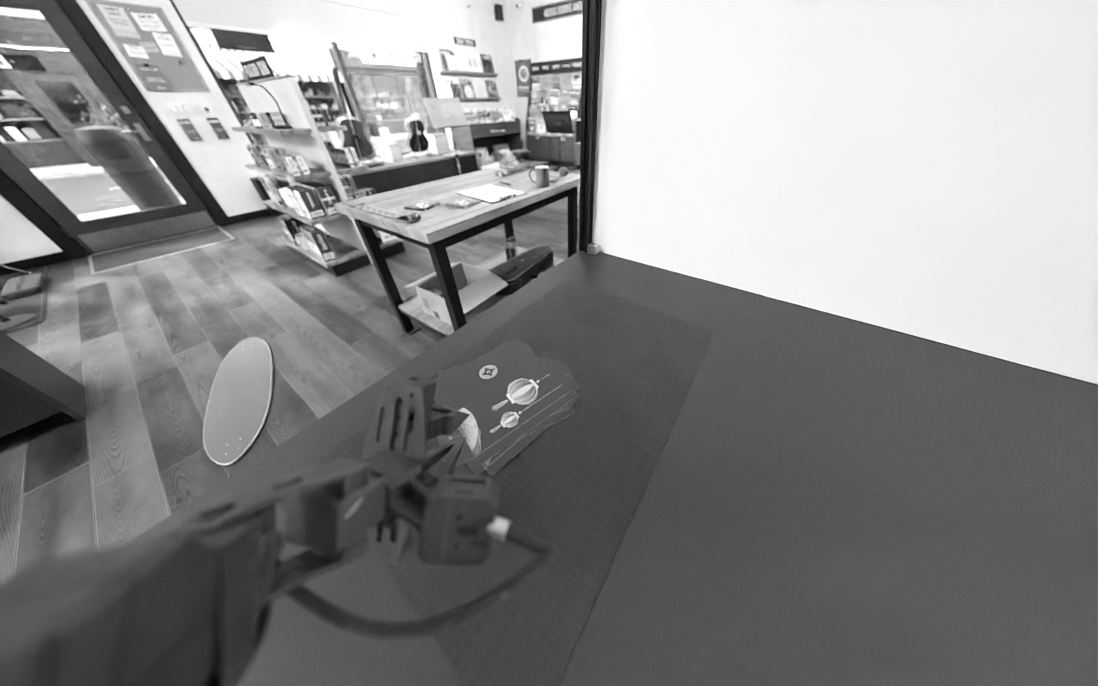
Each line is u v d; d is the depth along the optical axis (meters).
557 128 4.571
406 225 1.117
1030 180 0.403
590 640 0.251
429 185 1.662
